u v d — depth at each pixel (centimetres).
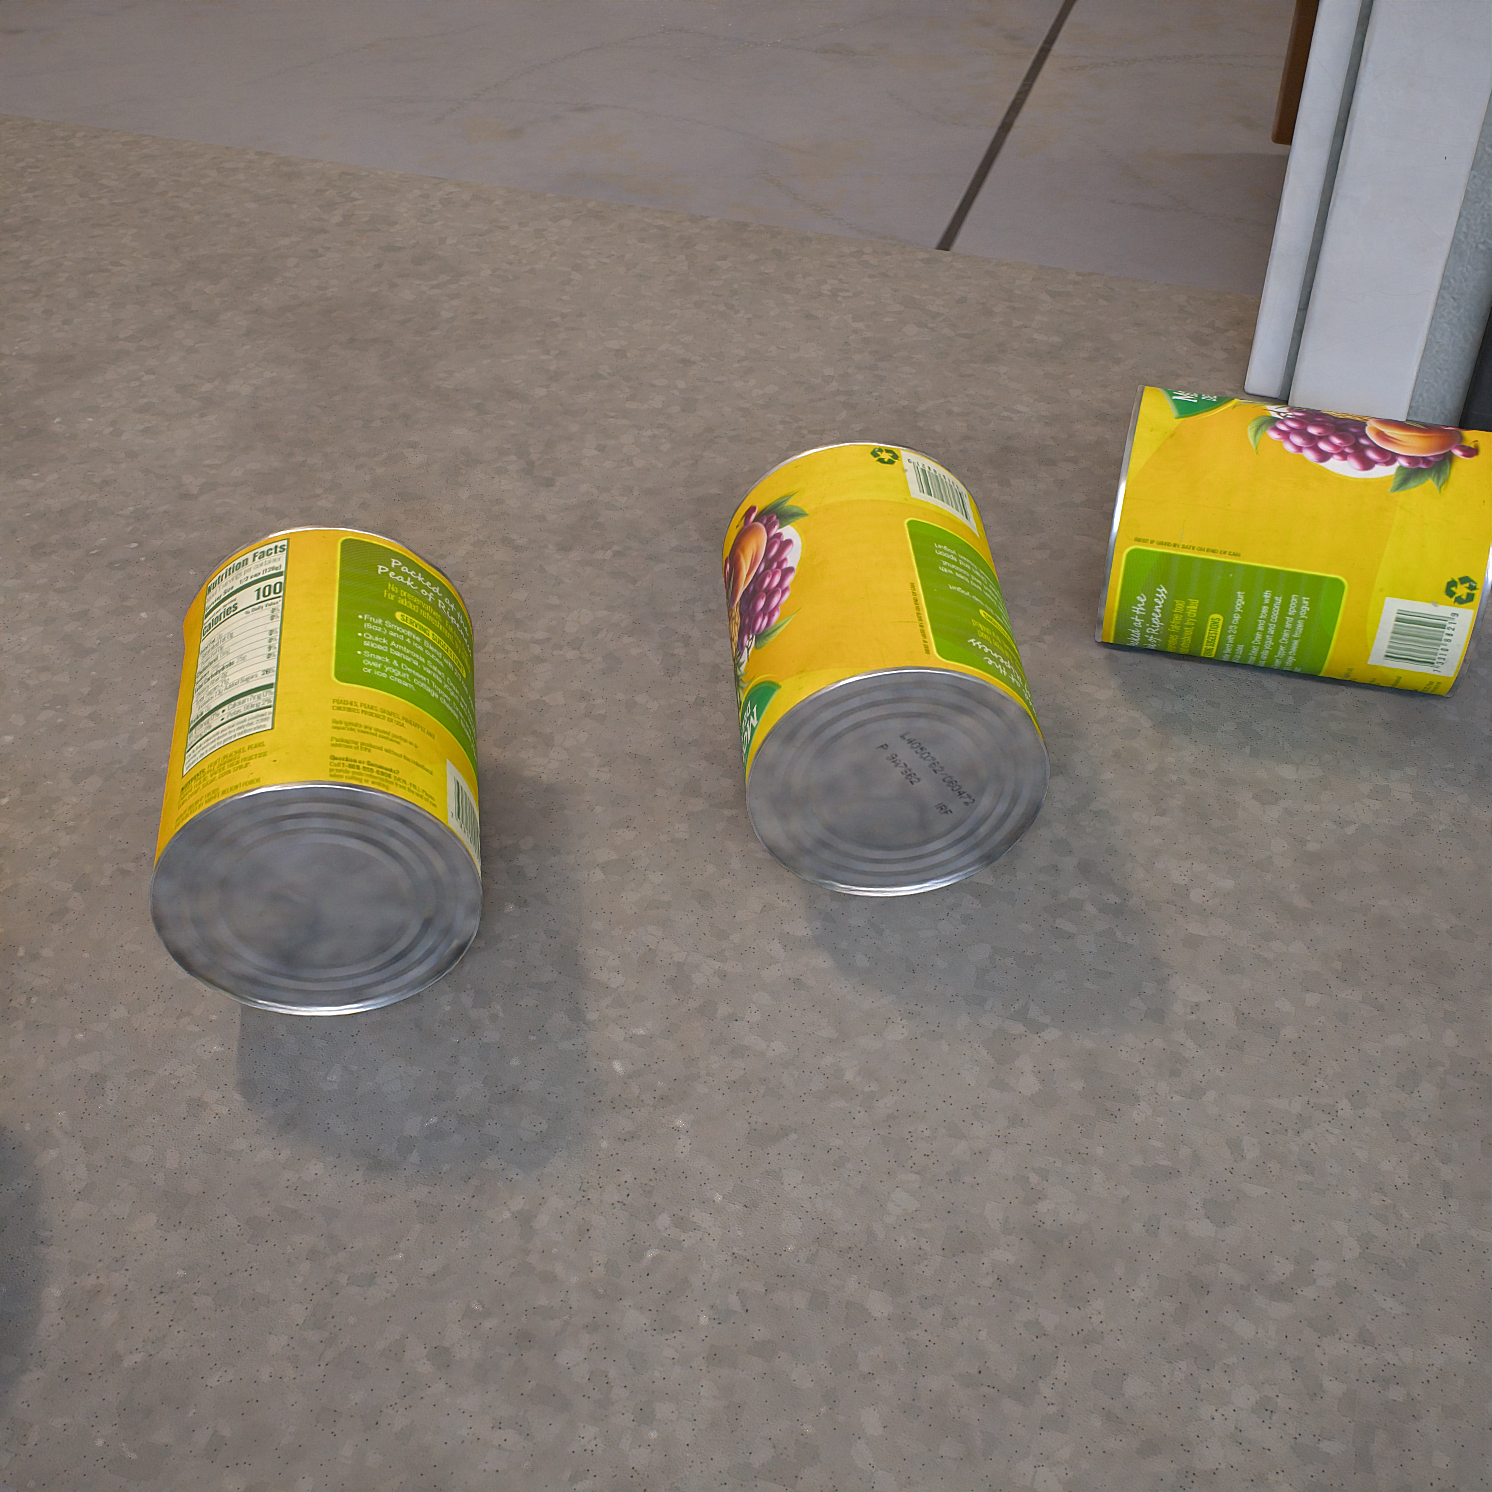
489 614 60.5
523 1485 39.0
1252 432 54.5
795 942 50.1
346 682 46.2
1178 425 54.8
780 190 82.8
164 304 75.3
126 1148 45.2
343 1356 41.2
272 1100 46.3
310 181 83.4
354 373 71.4
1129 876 52.0
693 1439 39.8
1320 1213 43.9
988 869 52.2
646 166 84.5
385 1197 44.2
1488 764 55.4
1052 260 78.1
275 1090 46.5
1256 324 74.3
